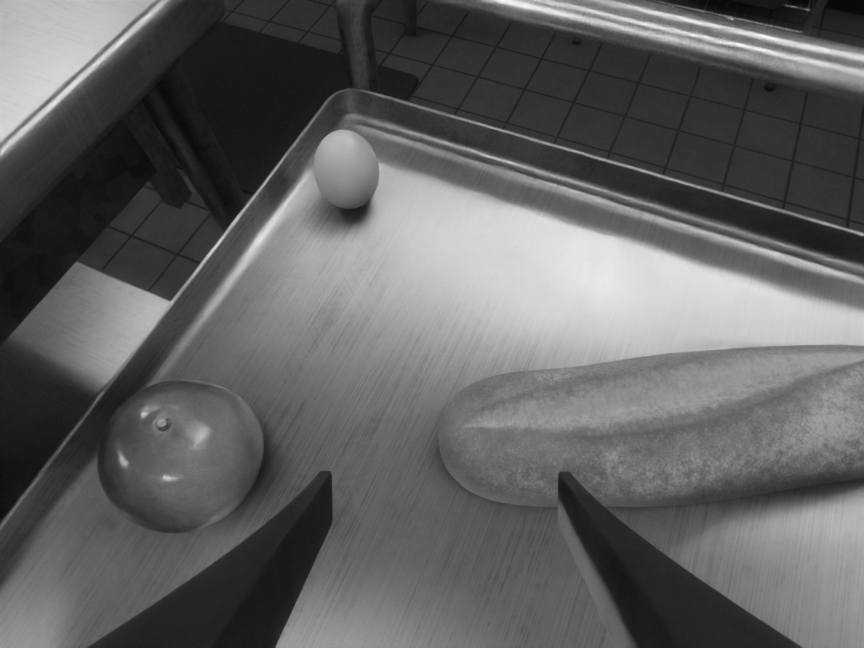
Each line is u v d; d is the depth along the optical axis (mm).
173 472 228
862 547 260
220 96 1642
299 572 129
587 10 277
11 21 332
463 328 323
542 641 247
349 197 338
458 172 381
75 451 281
